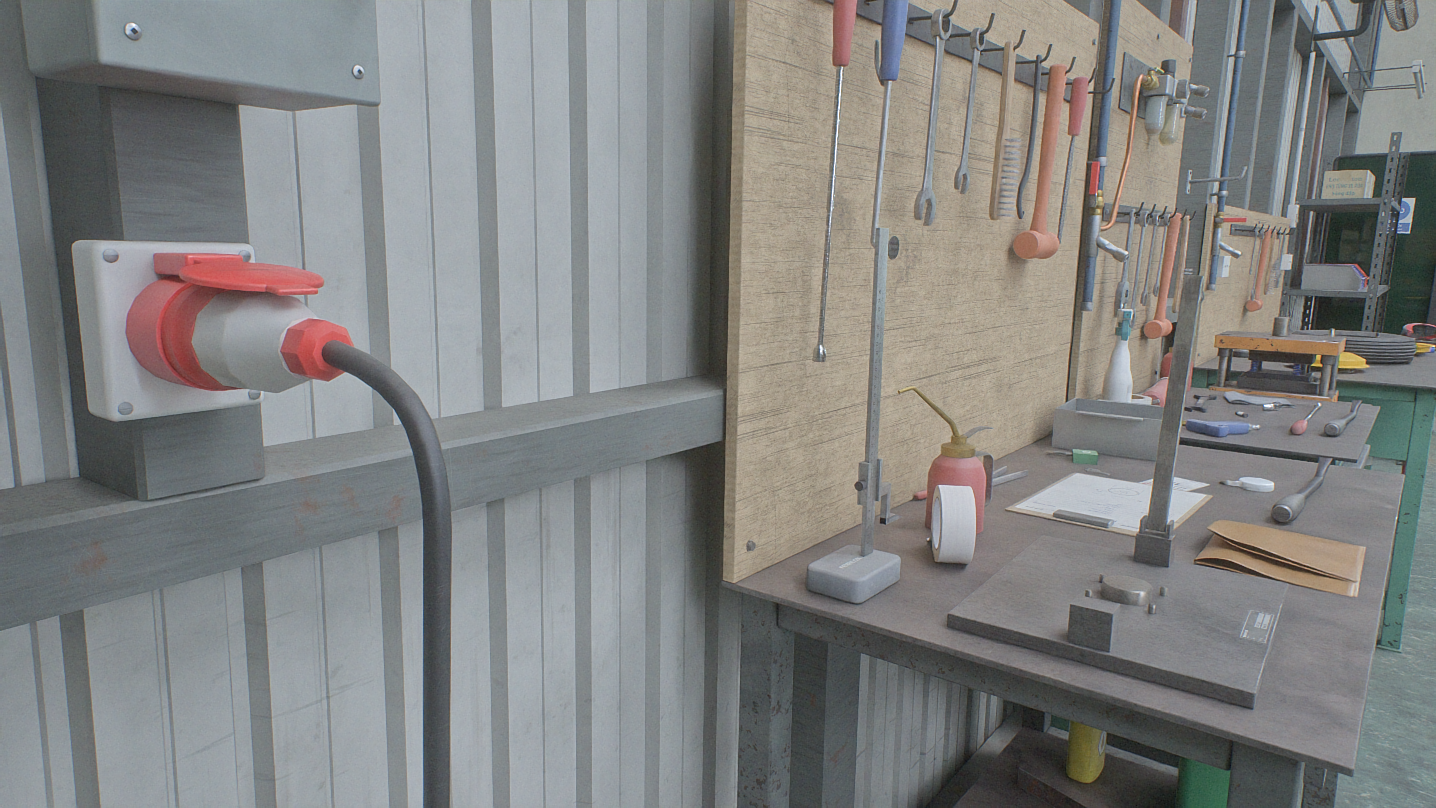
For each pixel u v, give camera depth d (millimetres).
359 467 711
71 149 587
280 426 762
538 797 1052
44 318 632
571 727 1082
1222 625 969
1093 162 1987
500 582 977
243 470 641
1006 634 949
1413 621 3238
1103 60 2012
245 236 624
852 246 1226
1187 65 2585
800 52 1076
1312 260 5741
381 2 791
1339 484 1630
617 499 1103
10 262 624
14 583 546
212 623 738
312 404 782
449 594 443
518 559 985
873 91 1221
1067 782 1906
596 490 1069
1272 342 2682
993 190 1460
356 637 841
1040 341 1878
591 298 1027
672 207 1119
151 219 579
